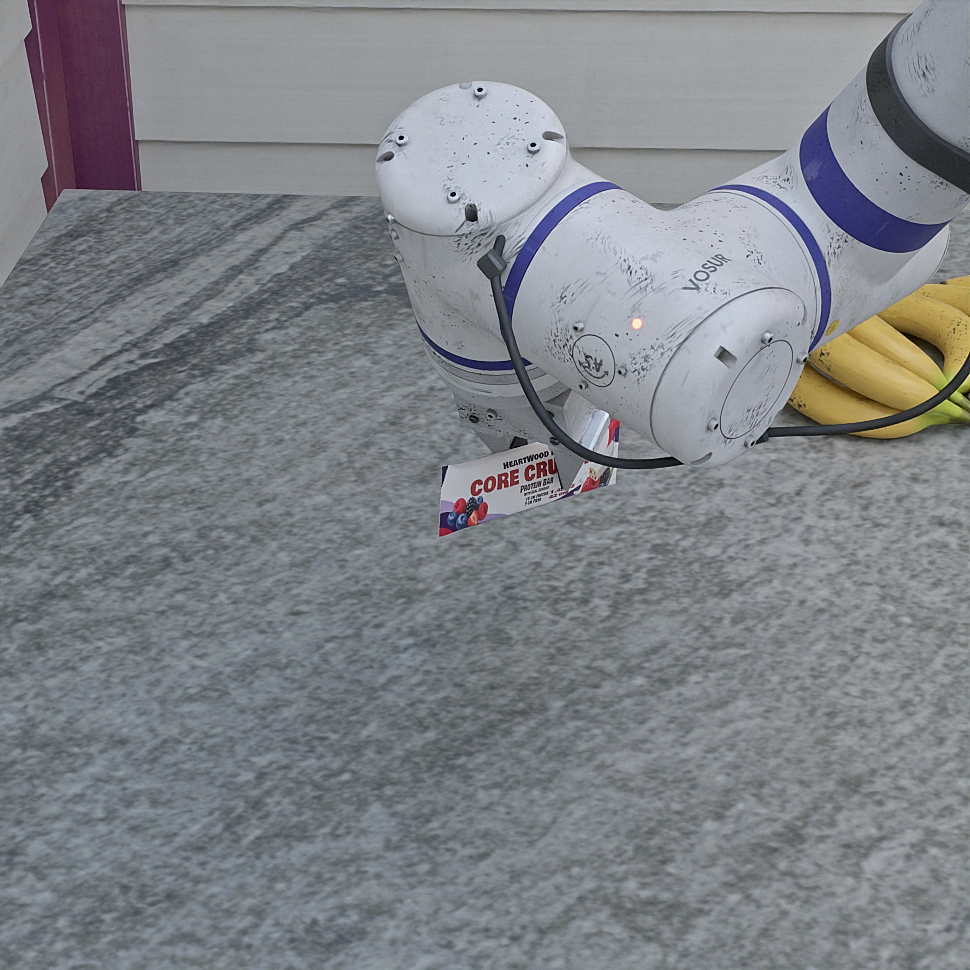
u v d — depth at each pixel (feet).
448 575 5.273
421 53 8.441
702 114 8.444
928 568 5.260
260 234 6.841
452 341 4.321
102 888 4.386
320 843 4.485
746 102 8.412
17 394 6.038
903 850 4.435
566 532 5.419
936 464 5.648
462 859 4.436
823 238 4.119
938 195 4.007
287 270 6.632
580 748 4.722
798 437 5.772
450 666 4.973
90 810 4.584
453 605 5.170
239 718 4.830
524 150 4.077
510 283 4.042
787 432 4.130
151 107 8.613
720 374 3.858
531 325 4.040
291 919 4.302
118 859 4.456
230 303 6.461
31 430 5.876
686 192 8.608
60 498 5.592
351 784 4.637
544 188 4.048
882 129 3.964
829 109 4.111
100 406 5.975
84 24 8.446
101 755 4.733
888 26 8.256
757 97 8.401
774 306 3.896
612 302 3.937
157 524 5.483
